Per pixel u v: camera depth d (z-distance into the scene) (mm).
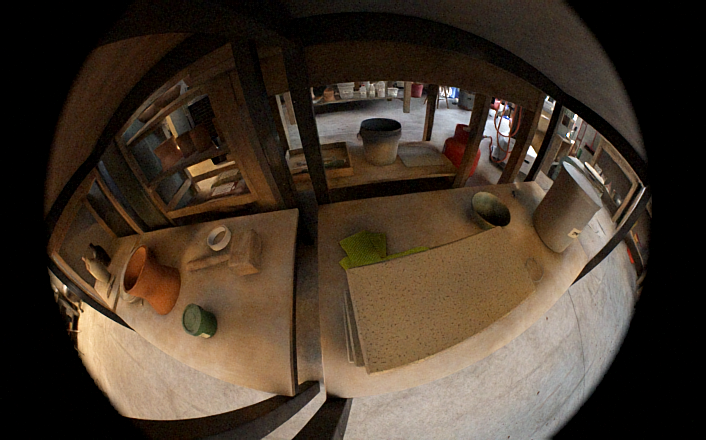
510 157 690
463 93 2099
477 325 118
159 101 390
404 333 129
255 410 119
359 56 358
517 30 77
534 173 558
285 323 330
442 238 447
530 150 815
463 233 448
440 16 163
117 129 183
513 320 248
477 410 200
